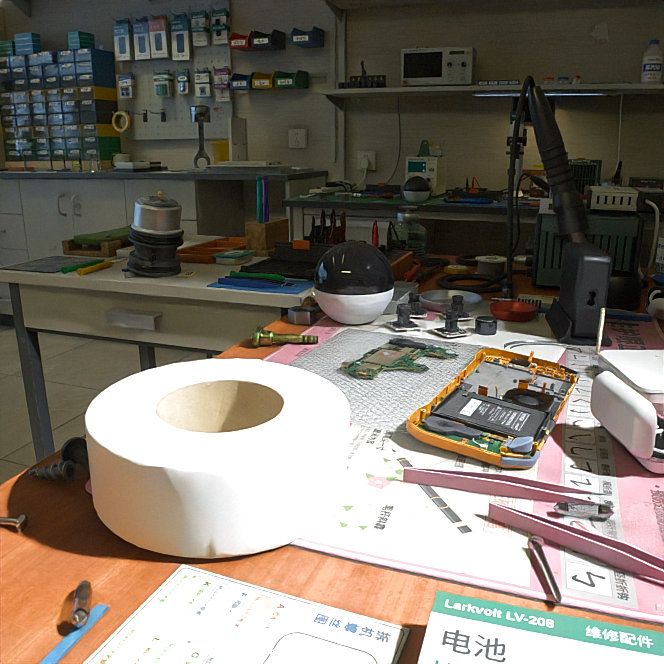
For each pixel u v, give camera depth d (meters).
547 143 0.839
